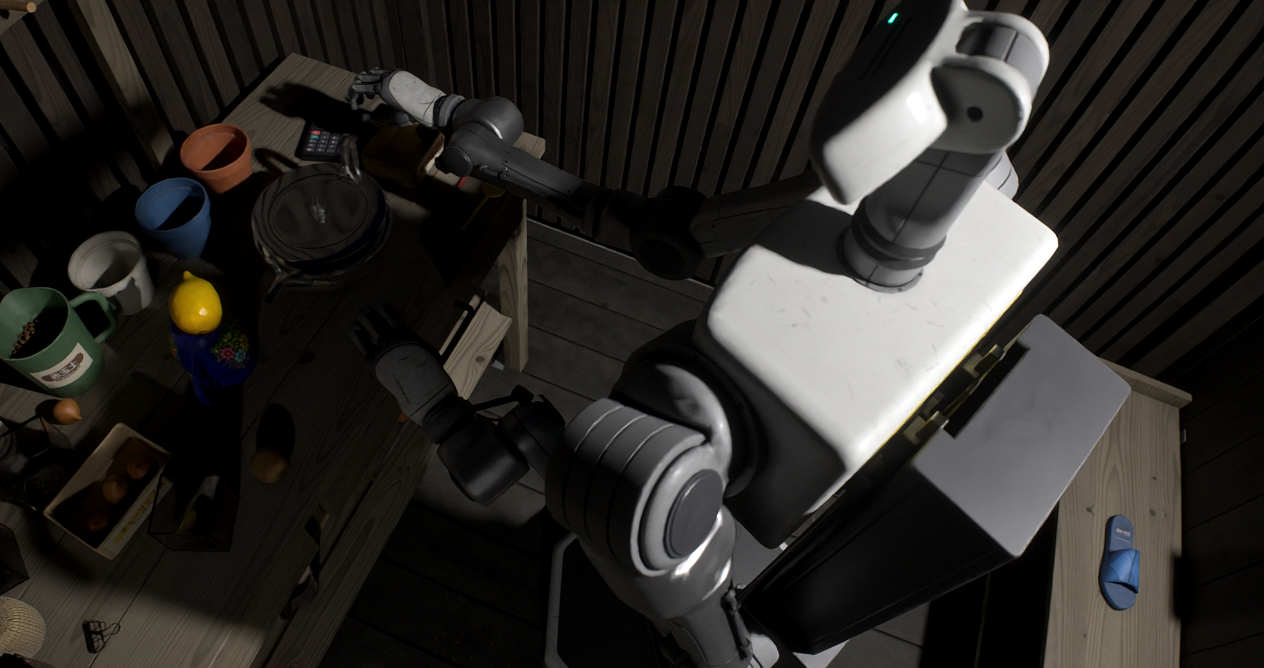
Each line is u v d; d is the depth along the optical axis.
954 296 0.553
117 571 0.888
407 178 1.249
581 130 1.901
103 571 0.886
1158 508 1.477
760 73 1.570
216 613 0.878
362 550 1.470
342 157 1.107
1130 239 1.529
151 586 0.884
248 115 1.325
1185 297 1.585
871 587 0.652
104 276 1.077
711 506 0.515
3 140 2.573
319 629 1.381
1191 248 1.481
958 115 0.412
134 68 1.043
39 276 1.091
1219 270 1.493
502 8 1.682
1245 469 1.340
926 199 0.484
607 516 0.490
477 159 1.054
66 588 0.868
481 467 0.844
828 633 0.777
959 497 0.504
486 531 1.782
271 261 1.053
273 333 1.093
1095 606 1.353
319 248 1.046
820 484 0.514
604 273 2.228
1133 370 1.789
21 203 1.013
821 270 0.554
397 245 1.202
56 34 0.967
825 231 0.575
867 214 0.521
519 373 2.018
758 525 0.625
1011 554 0.486
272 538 0.935
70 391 0.989
